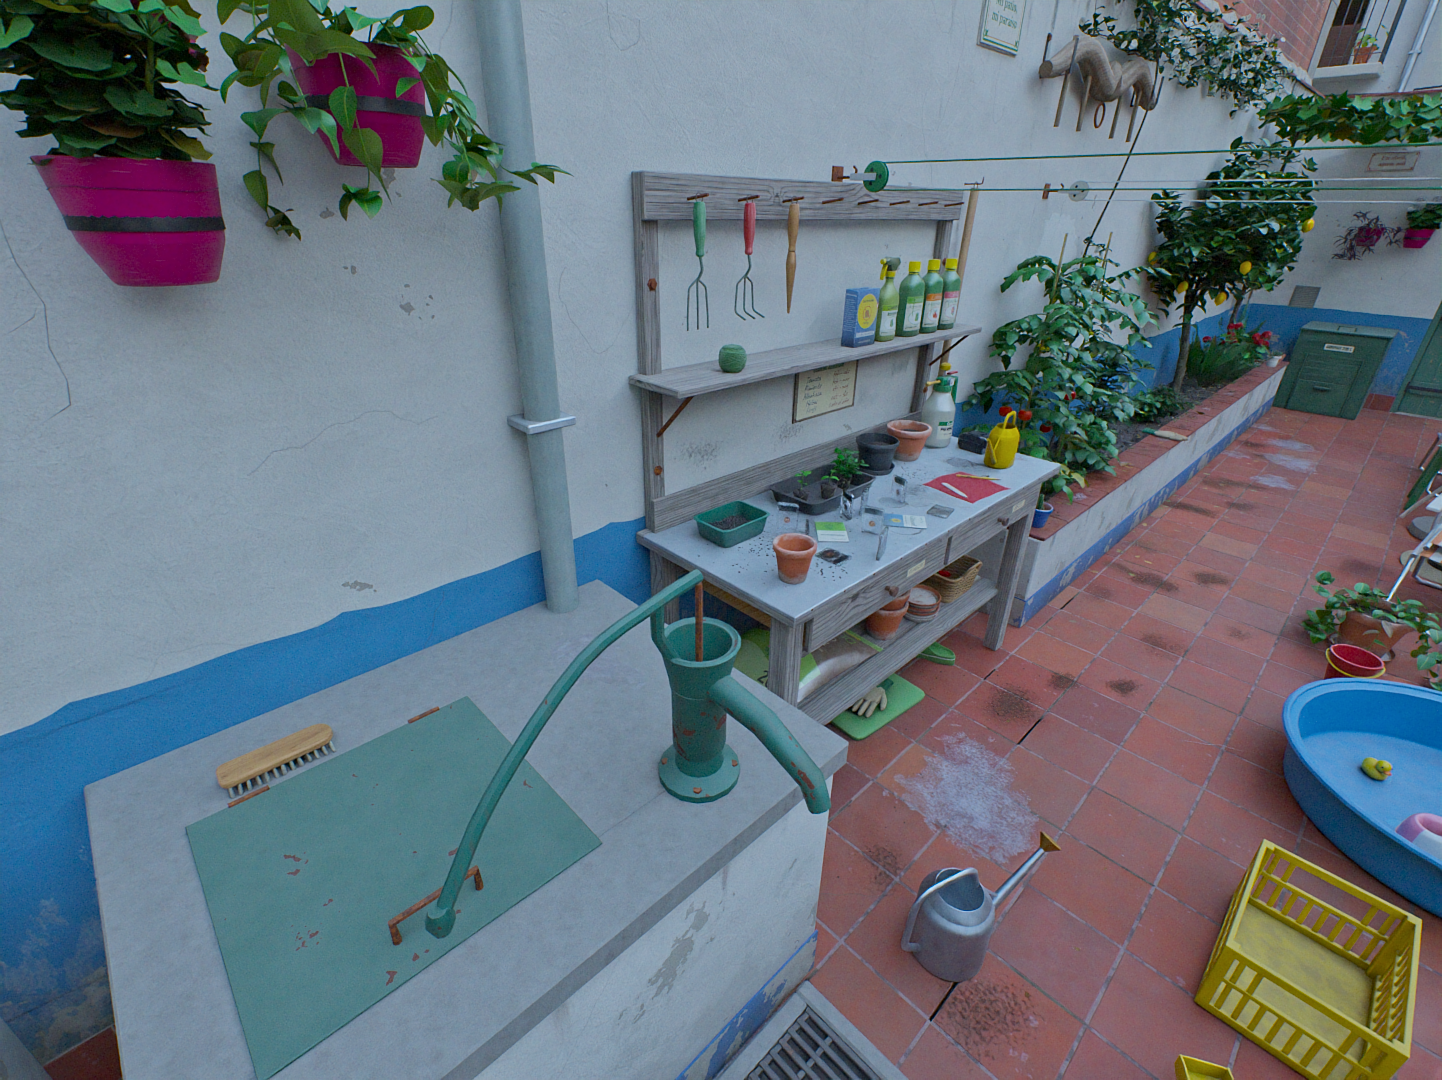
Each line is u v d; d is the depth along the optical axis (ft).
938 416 8.274
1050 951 5.436
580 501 5.647
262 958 2.957
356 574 4.535
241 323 3.646
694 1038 4.220
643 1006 3.624
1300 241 13.819
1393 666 8.968
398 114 3.311
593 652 3.028
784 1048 4.691
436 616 5.062
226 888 3.254
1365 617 8.840
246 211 3.504
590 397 5.372
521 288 4.389
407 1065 2.620
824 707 6.681
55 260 3.088
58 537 3.414
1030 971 5.290
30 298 3.073
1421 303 19.548
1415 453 17.136
